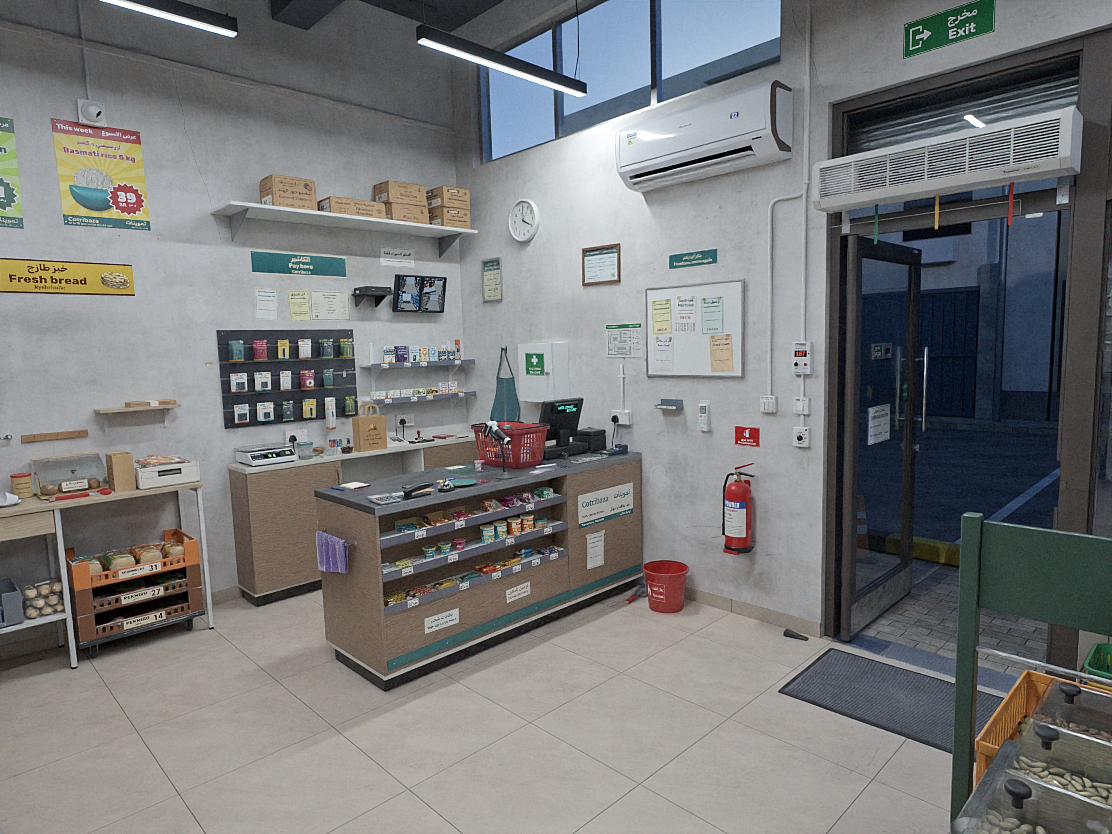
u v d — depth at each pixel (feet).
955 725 4.162
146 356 13.261
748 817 7.529
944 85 9.903
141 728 9.687
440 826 7.527
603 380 15.010
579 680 10.706
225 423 14.308
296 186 14.328
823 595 11.942
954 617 12.672
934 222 10.156
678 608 13.279
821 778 8.159
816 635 11.980
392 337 17.006
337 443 15.812
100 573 11.780
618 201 14.211
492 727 9.455
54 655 12.157
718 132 11.560
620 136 13.068
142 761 8.896
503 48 16.582
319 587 15.148
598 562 13.620
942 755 8.536
